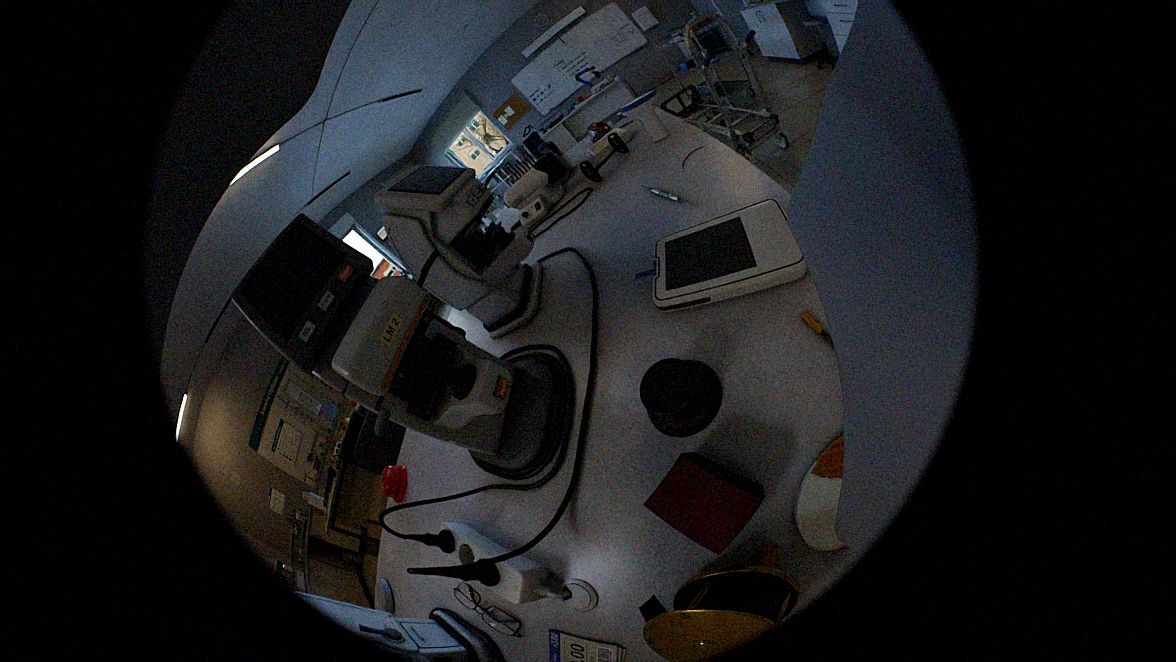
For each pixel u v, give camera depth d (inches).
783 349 5.76
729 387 6.55
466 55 136.25
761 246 7.78
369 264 8.81
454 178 14.55
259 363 53.68
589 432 9.15
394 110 121.11
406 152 213.54
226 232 28.43
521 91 178.70
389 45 62.19
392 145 165.64
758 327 7.01
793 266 6.23
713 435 5.81
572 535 5.65
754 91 59.53
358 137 104.61
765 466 3.77
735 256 8.57
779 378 5.31
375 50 57.34
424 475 13.41
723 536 2.26
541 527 6.52
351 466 45.80
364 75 65.46
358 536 23.21
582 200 25.58
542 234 27.86
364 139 113.64
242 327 49.77
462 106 187.82
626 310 12.57
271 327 4.43
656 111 29.79
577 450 8.56
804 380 4.53
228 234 30.06
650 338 10.44
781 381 5.19
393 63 77.11
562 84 172.42
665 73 153.32
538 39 141.33
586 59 155.10
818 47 33.83
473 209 13.93
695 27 50.81
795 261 6.24
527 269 21.19
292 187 68.09
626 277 14.17
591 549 4.79
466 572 3.54
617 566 3.74
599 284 15.50
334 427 73.18
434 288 16.93
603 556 4.34
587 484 7.30
